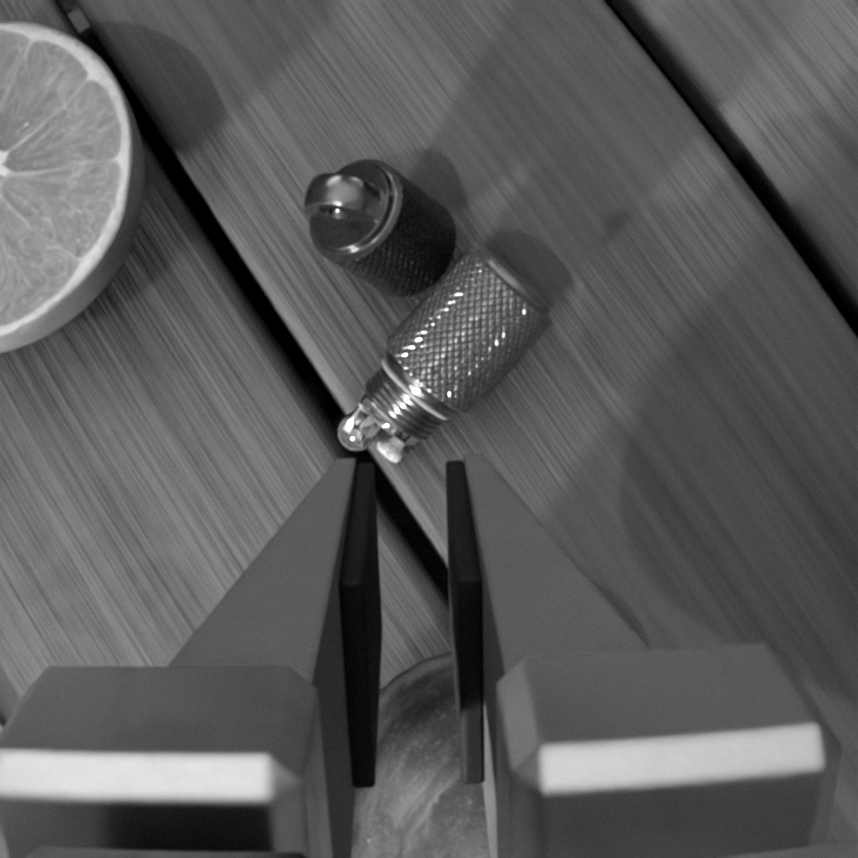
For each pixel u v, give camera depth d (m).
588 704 0.053
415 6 0.241
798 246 0.241
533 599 0.077
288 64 0.241
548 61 0.238
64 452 0.233
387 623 0.226
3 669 0.228
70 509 0.231
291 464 0.230
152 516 0.230
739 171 0.246
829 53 0.235
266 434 0.231
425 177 0.236
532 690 0.055
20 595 0.230
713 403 0.228
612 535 0.225
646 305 0.231
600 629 0.071
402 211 0.206
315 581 0.082
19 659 0.228
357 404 0.231
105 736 0.051
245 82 0.241
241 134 0.239
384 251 0.208
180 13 0.243
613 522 0.226
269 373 0.233
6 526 0.232
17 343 0.208
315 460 0.230
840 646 0.220
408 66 0.239
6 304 0.203
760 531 0.224
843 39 0.236
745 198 0.232
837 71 0.235
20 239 0.205
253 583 0.082
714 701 0.053
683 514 0.225
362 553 0.094
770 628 0.222
